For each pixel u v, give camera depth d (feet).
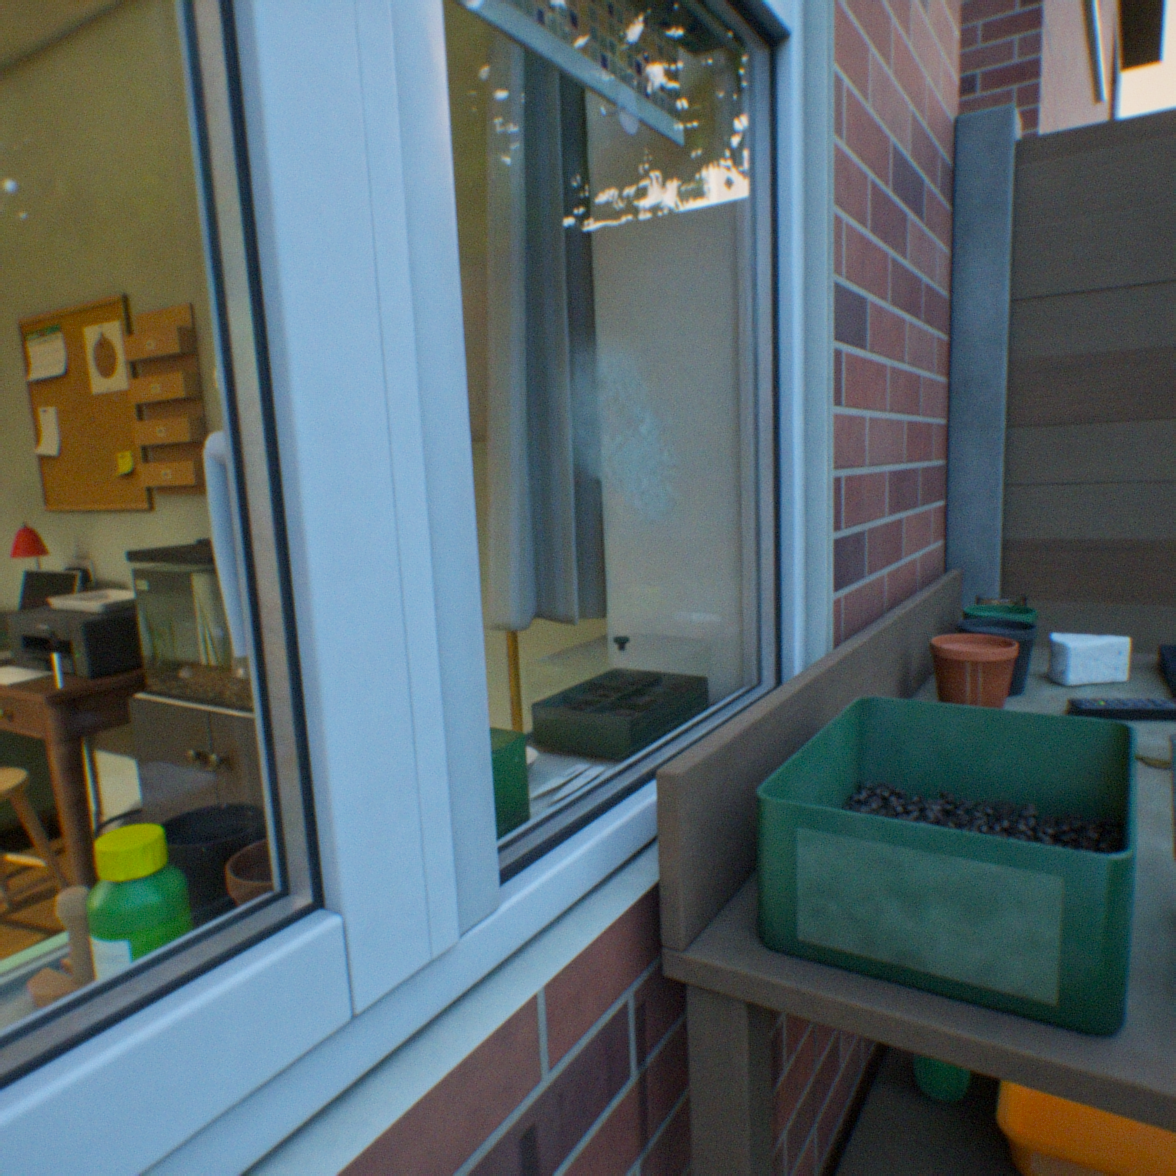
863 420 3.721
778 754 2.618
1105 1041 1.732
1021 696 4.159
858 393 3.634
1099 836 2.436
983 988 1.836
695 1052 2.175
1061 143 4.851
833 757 2.612
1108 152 4.741
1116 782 2.504
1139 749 3.372
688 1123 2.504
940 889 1.849
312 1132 1.441
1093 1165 3.397
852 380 3.549
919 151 4.357
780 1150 3.245
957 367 5.252
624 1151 2.174
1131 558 4.994
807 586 3.490
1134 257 4.752
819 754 2.488
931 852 1.847
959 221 5.120
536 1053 1.814
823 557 3.436
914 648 4.224
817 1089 3.629
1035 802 2.634
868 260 3.663
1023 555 5.287
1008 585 5.359
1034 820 2.548
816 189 3.225
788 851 2.023
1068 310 4.958
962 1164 3.700
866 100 3.521
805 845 1.997
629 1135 2.193
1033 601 5.299
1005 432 5.213
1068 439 5.062
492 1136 1.696
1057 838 2.515
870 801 2.688
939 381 5.078
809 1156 3.577
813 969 2.018
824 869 1.982
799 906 2.031
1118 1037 1.743
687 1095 2.488
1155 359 4.779
